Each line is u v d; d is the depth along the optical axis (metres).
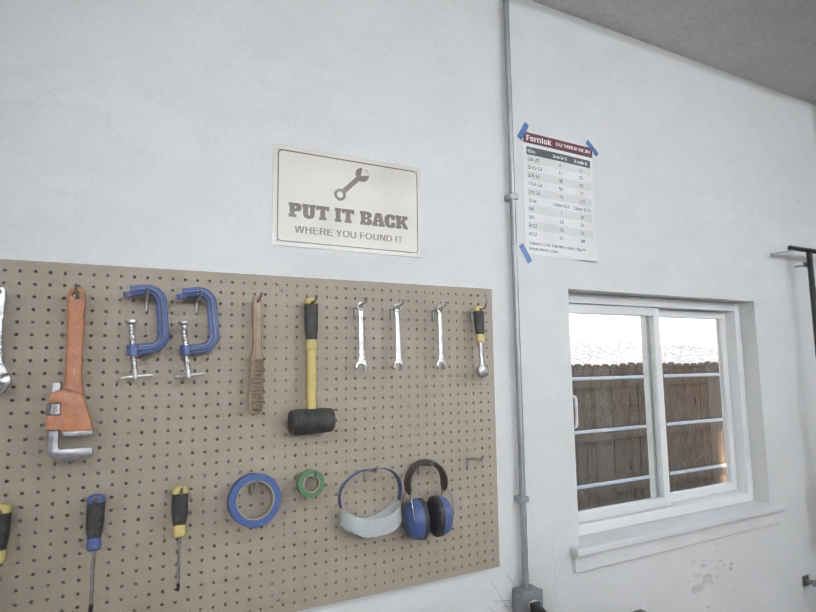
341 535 1.312
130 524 1.115
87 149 1.170
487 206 1.642
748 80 2.350
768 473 2.133
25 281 1.076
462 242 1.587
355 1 1.507
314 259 1.377
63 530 1.063
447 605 1.447
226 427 1.218
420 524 1.315
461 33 1.664
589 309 1.887
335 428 1.332
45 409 1.069
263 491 1.240
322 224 1.393
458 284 1.566
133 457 1.130
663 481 1.967
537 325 1.683
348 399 1.355
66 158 1.151
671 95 2.098
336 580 1.295
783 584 2.105
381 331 1.415
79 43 1.184
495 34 1.726
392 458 1.392
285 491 1.262
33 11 1.151
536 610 1.480
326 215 1.401
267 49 1.377
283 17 1.405
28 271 1.080
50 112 1.146
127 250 1.185
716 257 2.123
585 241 1.807
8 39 1.125
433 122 1.584
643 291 1.915
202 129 1.284
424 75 1.586
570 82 1.856
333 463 1.321
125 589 1.099
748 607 1.998
